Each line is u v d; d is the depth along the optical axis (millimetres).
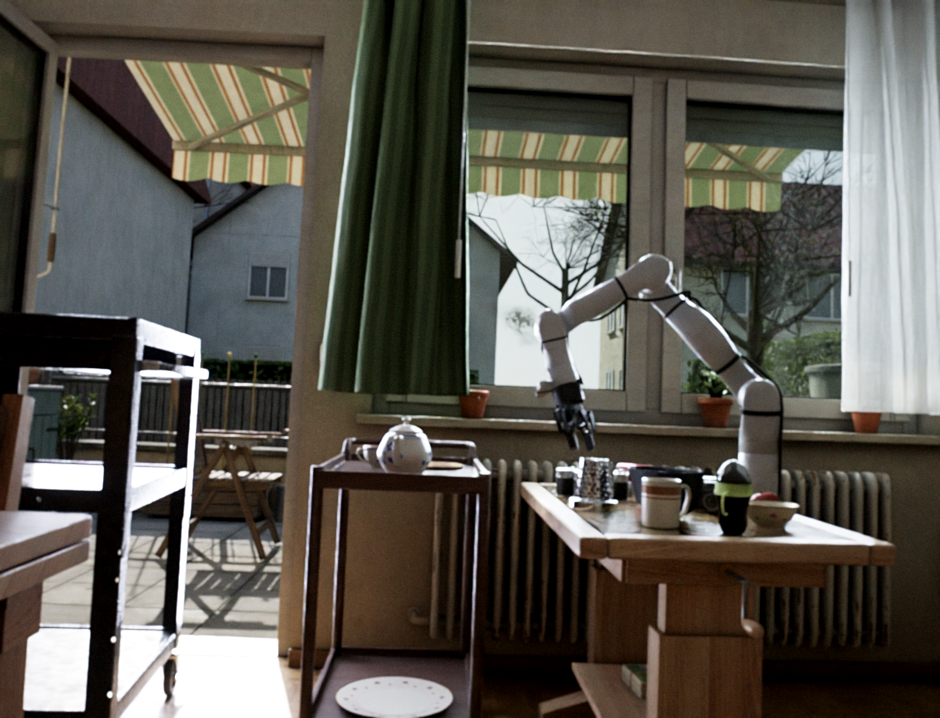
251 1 2859
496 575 2592
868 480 2696
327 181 2819
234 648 2831
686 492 1711
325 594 2703
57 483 1891
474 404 2740
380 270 2545
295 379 2856
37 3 2822
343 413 2756
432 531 2737
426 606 2716
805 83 3039
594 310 2088
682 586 1674
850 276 2645
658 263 2102
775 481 2016
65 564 862
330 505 2728
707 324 2085
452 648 2708
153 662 2088
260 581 3903
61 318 1776
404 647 2701
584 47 2895
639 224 2940
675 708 1638
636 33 2909
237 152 4528
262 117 4120
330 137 2832
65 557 862
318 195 2813
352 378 2618
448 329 2656
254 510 5712
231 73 3843
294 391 2853
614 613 2298
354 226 2618
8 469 1005
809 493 2694
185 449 2424
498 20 2888
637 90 2981
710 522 1776
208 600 3495
